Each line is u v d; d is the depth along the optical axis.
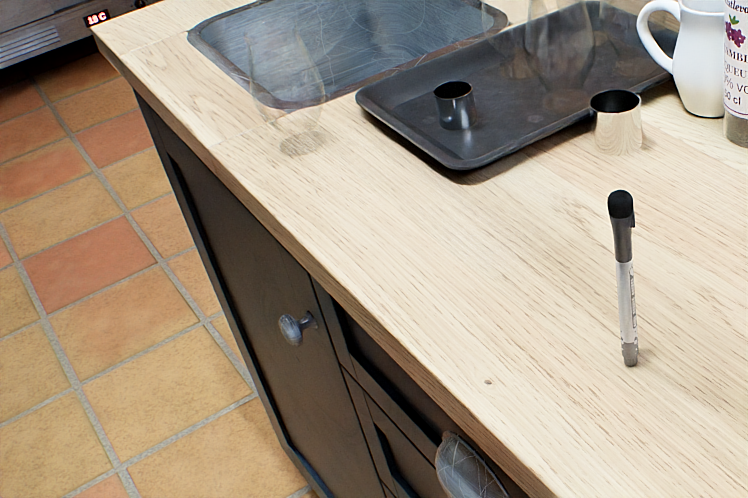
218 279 1.312
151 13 1.125
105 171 2.616
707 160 0.780
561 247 0.699
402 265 0.694
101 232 2.373
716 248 0.688
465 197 0.758
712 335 0.617
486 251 0.701
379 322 0.650
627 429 0.558
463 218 0.736
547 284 0.667
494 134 0.828
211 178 1.008
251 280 1.140
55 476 1.735
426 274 0.684
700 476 0.528
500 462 0.579
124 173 2.599
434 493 0.887
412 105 0.879
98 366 1.972
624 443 0.550
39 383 1.940
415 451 0.833
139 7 3.155
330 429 1.181
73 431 1.826
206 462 1.747
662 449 0.545
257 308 1.199
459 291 0.667
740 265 0.671
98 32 1.093
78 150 2.730
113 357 1.992
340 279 0.686
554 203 0.744
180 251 2.286
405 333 0.635
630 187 0.755
